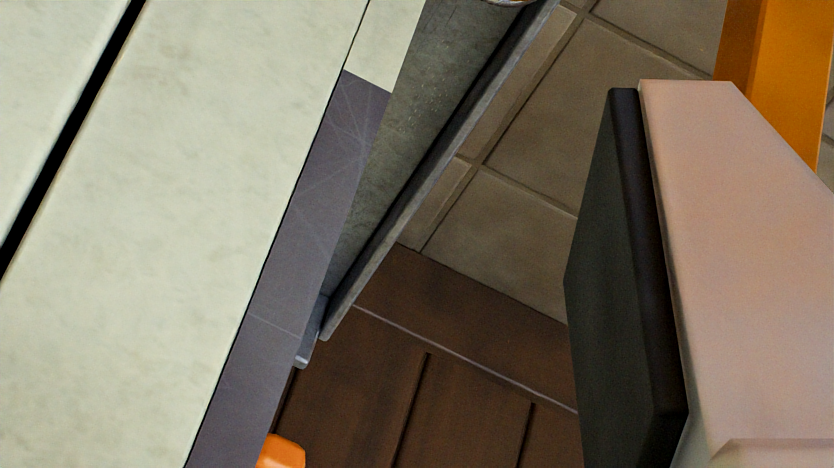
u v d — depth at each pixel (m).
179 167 0.394
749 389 0.110
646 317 0.115
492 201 1.691
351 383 1.656
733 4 0.678
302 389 1.632
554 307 1.770
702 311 0.113
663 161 0.121
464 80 0.853
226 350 0.373
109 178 0.385
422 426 1.662
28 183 0.376
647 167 0.122
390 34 0.442
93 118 0.393
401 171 0.902
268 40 0.425
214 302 0.378
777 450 0.102
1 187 0.371
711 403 0.109
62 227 0.374
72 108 0.393
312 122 0.417
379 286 1.715
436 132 0.879
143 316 0.370
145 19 0.414
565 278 0.141
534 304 1.773
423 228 1.735
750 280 0.115
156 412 0.359
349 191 0.410
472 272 1.762
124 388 0.359
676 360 0.113
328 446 1.609
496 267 1.750
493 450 1.678
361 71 0.432
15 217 0.374
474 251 1.742
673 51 1.526
